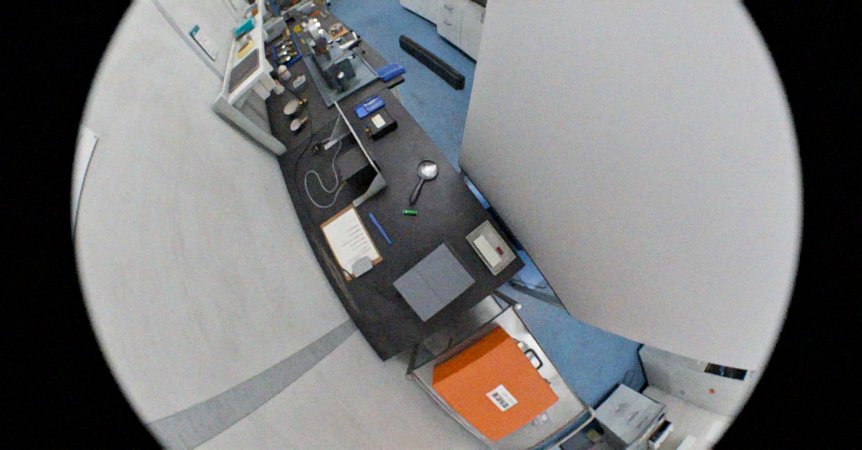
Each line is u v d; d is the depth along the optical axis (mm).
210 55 374
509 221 762
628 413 677
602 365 1239
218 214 328
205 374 101
